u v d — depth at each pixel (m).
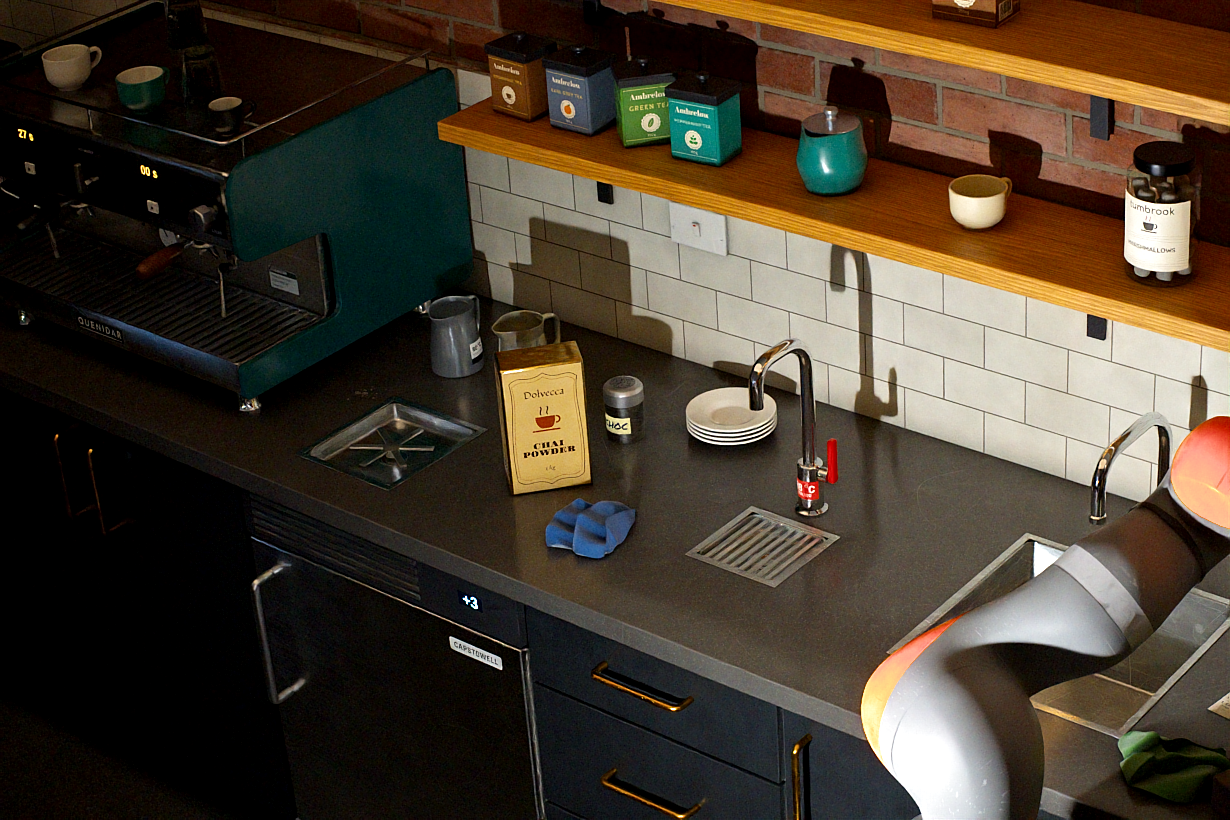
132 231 4.459
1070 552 2.731
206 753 4.506
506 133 3.964
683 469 3.898
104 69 4.400
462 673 3.874
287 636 4.160
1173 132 3.426
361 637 4.016
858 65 3.746
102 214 4.501
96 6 4.915
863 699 2.769
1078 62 3.205
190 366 4.135
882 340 3.920
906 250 3.499
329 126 4.043
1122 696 3.605
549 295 4.385
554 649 3.697
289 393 4.217
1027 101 3.569
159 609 4.402
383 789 4.163
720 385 4.137
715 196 3.696
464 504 3.847
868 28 3.379
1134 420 3.656
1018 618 2.708
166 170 4.012
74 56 4.348
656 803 3.636
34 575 4.661
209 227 3.957
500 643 3.780
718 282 4.103
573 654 3.672
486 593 3.750
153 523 4.294
